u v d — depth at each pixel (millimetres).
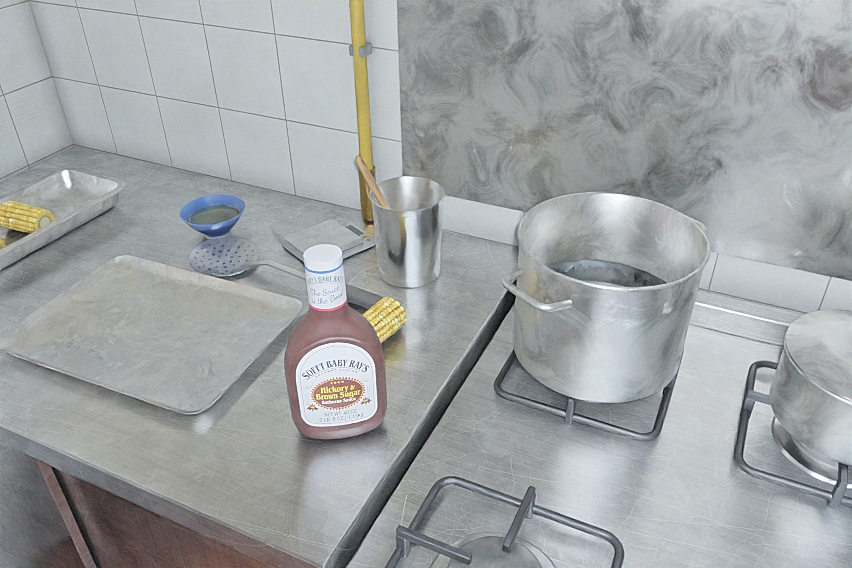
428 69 1111
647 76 974
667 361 864
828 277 1014
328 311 773
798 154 942
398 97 1165
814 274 1021
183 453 849
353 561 753
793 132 931
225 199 1282
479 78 1082
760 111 935
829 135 915
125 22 1335
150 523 996
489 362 1008
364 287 1123
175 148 1452
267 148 1345
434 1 1049
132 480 817
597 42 979
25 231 1248
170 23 1290
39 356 992
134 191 1398
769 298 1069
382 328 985
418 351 995
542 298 840
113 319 1058
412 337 1020
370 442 859
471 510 804
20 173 1469
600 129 1041
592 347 830
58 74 1489
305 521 768
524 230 914
